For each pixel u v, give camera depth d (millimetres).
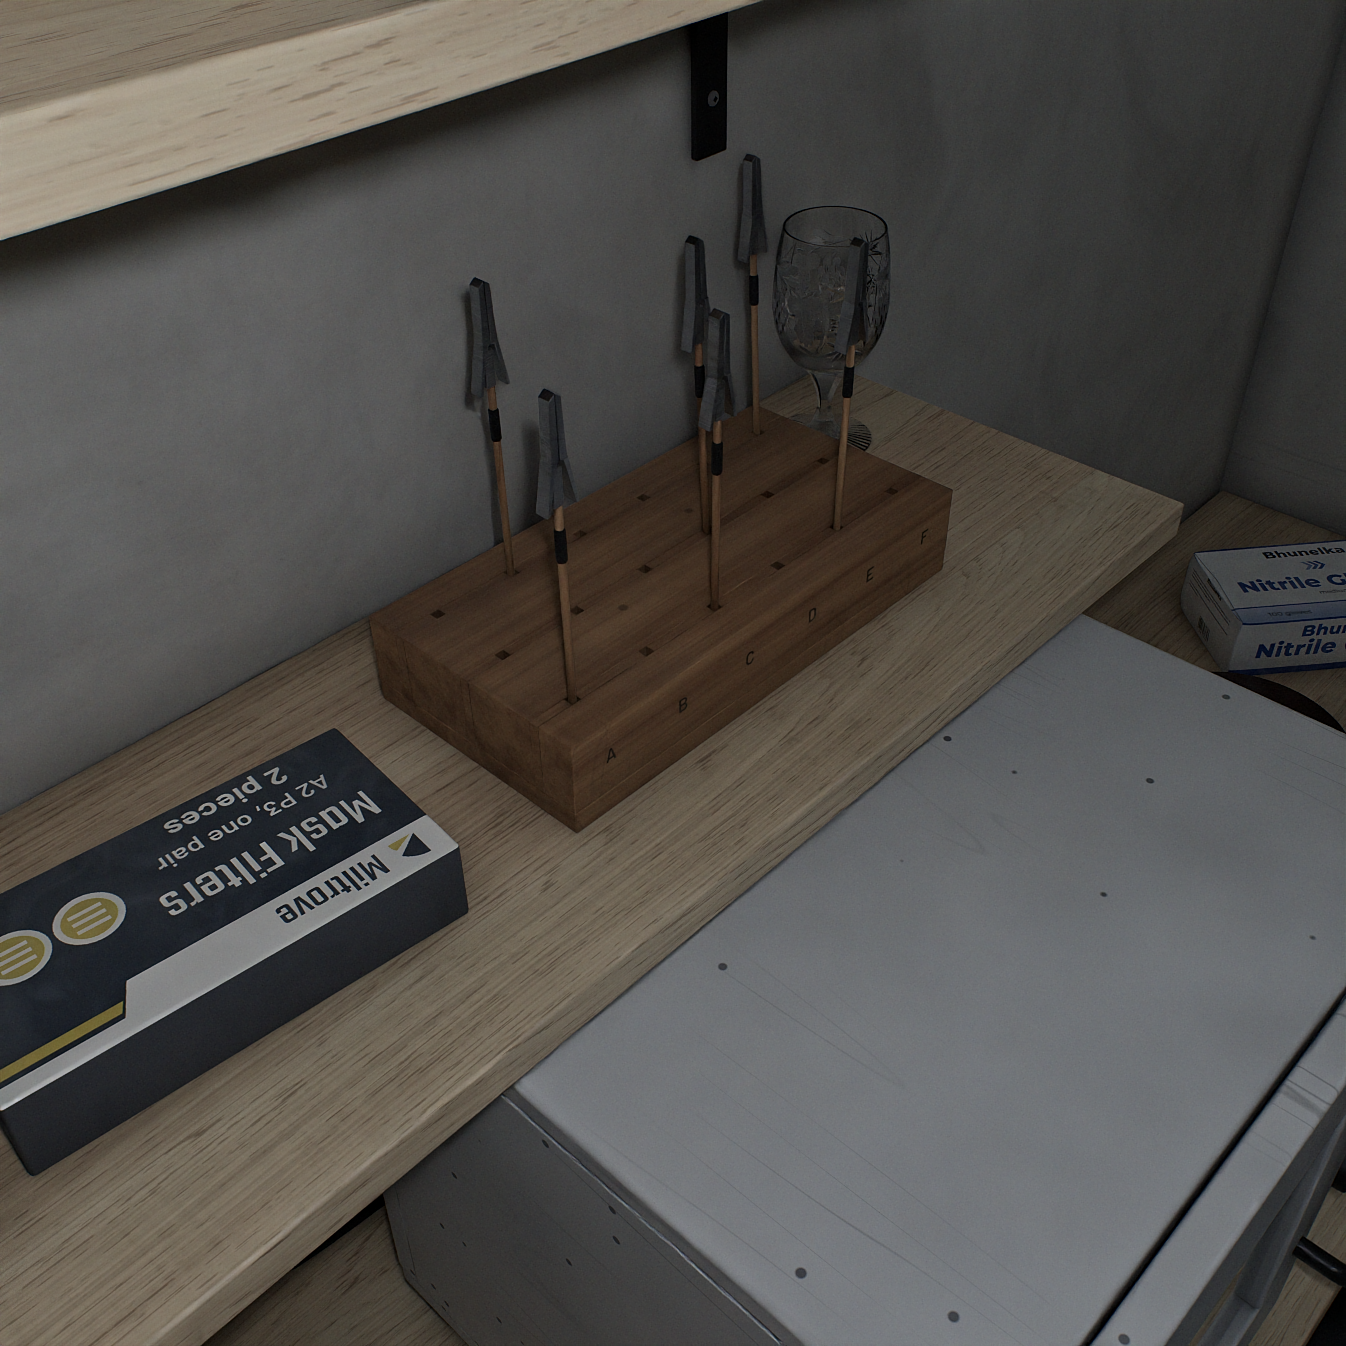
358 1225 969
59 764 658
